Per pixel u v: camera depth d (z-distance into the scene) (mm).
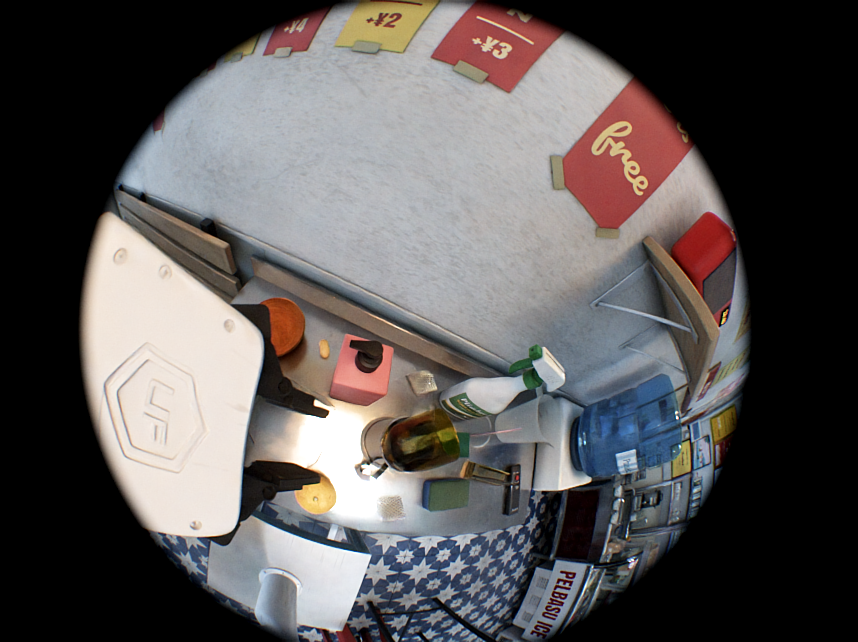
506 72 65
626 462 243
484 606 486
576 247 204
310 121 137
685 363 129
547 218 192
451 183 195
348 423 337
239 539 174
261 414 269
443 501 298
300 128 143
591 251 198
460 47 50
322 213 257
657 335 237
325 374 361
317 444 293
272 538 229
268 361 92
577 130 90
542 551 944
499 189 185
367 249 302
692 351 90
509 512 340
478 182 186
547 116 93
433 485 309
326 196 233
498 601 524
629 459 237
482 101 104
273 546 215
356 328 437
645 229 127
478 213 218
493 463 414
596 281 228
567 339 347
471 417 408
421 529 274
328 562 252
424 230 257
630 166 82
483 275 292
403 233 267
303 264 346
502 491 381
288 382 100
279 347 330
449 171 183
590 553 467
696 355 77
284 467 93
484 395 338
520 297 305
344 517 240
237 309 75
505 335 389
